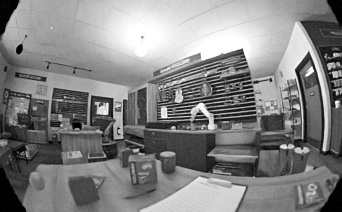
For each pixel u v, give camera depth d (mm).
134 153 590
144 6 1306
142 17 1544
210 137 1669
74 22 1136
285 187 145
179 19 1662
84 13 1060
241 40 2103
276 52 2213
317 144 734
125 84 5168
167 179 398
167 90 2803
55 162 1178
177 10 1447
